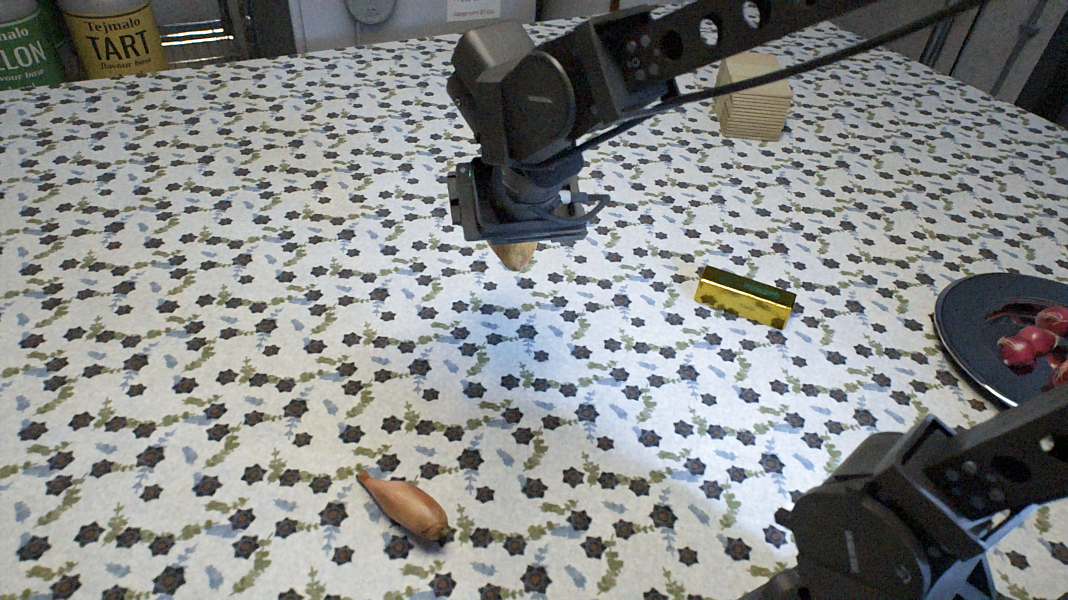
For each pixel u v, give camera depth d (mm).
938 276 874
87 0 1435
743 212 960
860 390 718
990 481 334
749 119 1102
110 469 597
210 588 525
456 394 682
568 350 737
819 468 641
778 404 697
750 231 926
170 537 554
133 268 795
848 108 1234
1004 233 957
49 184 911
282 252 833
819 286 845
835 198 1002
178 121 1057
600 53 391
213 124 1057
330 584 532
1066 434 299
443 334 744
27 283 766
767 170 1051
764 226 937
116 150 984
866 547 376
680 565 561
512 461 626
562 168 497
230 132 1042
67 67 1794
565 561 557
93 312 738
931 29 2048
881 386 724
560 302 795
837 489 380
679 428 666
